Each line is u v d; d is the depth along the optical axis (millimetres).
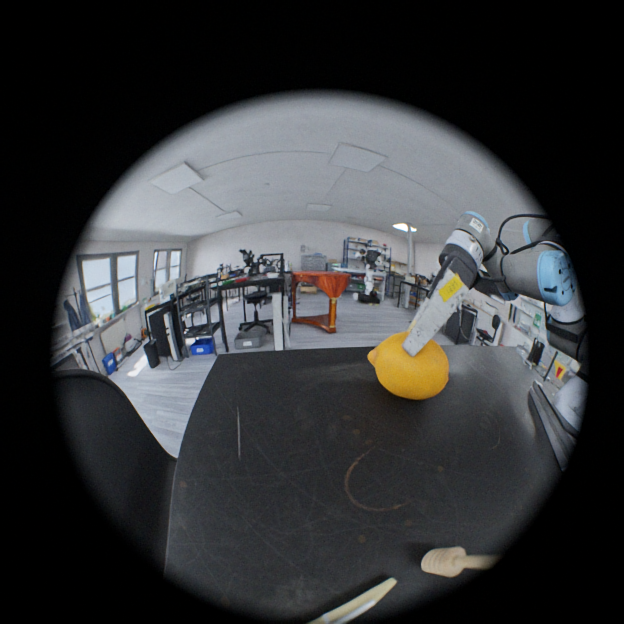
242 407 166
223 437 130
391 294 6095
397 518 67
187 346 1909
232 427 142
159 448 215
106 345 905
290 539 57
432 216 1900
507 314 1838
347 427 153
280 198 2306
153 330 1414
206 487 79
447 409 163
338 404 180
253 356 256
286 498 90
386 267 5355
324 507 85
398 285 5596
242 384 198
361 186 1613
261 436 139
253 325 2242
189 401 1081
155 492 119
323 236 4736
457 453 106
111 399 105
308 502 88
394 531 56
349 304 3889
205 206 1565
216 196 1356
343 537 59
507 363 280
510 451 65
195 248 3836
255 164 772
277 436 141
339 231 4693
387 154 507
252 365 235
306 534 62
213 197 1344
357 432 148
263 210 2960
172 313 1384
